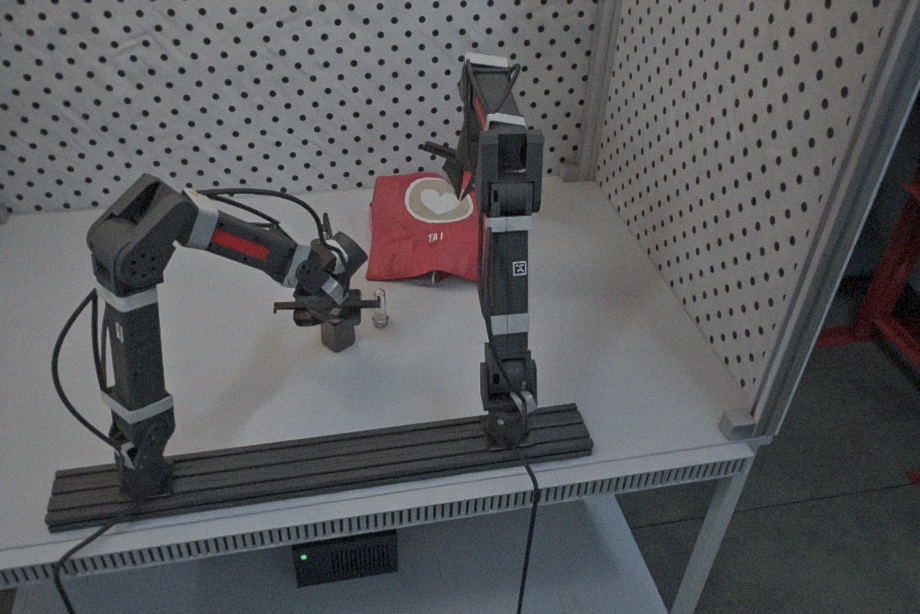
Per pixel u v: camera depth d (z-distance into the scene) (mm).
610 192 1850
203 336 1429
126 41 1557
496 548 1861
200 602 1724
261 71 1649
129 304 941
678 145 1503
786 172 1182
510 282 1122
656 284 1608
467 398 1328
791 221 1182
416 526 1901
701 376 1393
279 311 1494
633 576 1815
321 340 1432
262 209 1781
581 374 1386
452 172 1375
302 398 1314
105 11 1516
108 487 1124
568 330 1481
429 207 1657
